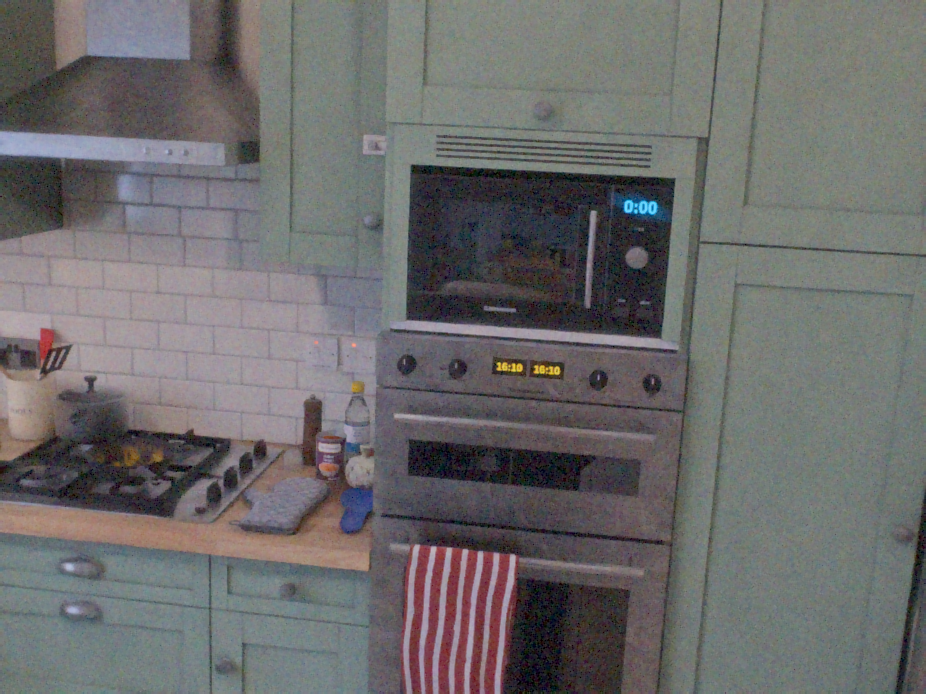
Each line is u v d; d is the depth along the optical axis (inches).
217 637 89.39
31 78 100.26
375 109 87.75
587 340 79.26
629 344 78.86
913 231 73.43
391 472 82.04
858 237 74.06
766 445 78.47
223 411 109.69
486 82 75.86
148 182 105.51
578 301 78.10
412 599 81.40
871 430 77.10
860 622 80.31
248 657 89.72
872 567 79.26
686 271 77.09
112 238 107.37
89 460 90.85
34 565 90.90
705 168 75.42
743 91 73.12
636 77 74.27
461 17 75.15
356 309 105.14
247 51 101.47
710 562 81.05
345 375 106.79
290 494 92.71
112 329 109.49
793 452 78.29
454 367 78.13
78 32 103.52
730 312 76.47
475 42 75.38
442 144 77.11
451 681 82.44
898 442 76.68
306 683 89.42
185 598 89.05
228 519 89.34
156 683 91.61
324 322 105.92
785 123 73.45
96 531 87.14
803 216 74.31
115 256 107.74
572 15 74.01
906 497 77.45
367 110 87.86
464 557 79.97
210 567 88.46
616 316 77.92
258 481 98.53
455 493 81.63
